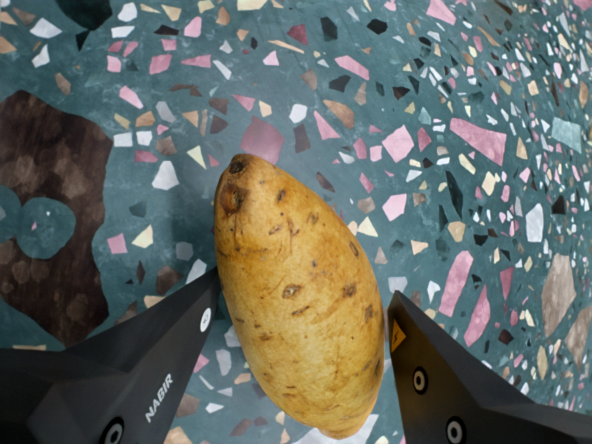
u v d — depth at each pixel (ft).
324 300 0.277
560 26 0.884
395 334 0.331
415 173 0.540
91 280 0.356
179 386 0.272
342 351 0.288
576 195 0.797
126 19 0.386
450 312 0.552
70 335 0.340
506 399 0.191
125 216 0.377
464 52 0.630
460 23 0.640
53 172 0.346
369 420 0.478
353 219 0.489
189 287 0.302
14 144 0.328
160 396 0.231
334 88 0.495
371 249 0.497
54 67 0.349
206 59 0.426
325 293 0.278
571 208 0.775
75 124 0.359
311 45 0.487
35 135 0.338
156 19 0.402
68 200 0.352
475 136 0.611
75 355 0.182
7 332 0.310
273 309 0.272
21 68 0.332
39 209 0.337
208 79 0.425
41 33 0.342
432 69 0.582
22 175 0.331
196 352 0.305
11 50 0.328
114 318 0.362
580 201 0.807
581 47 0.939
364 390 0.312
